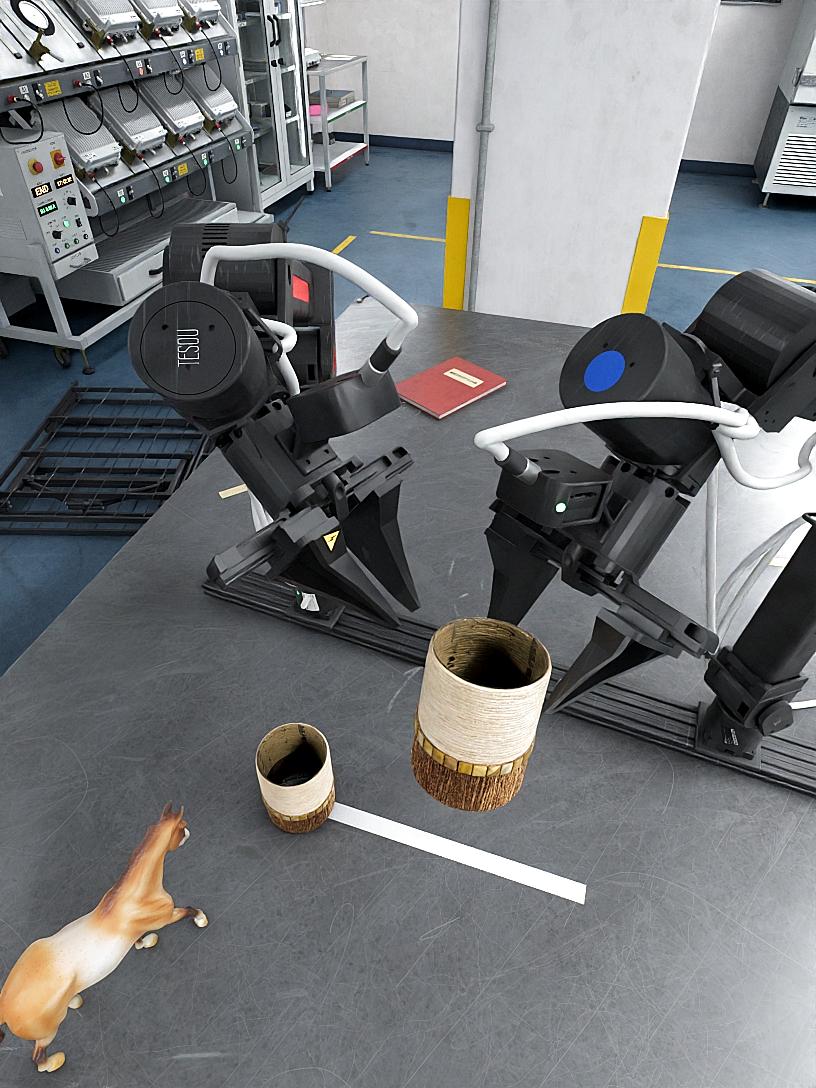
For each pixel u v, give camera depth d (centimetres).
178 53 346.5
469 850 70.7
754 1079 56.7
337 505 40.9
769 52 544.1
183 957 63.1
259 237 40.2
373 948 63.8
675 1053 58.0
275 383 40.0
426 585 99.6
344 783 76.2
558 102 143.4
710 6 126.6
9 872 68.7
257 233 40.4
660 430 35.4
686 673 88.1
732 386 36.6
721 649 71.1
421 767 42.4
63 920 65.4
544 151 149.9
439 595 98.1
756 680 66.2
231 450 40.8
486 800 41.1
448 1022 59.5
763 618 65.0
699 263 439.2
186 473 248.7
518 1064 57.3
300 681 86.6
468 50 142.3
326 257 33.1
